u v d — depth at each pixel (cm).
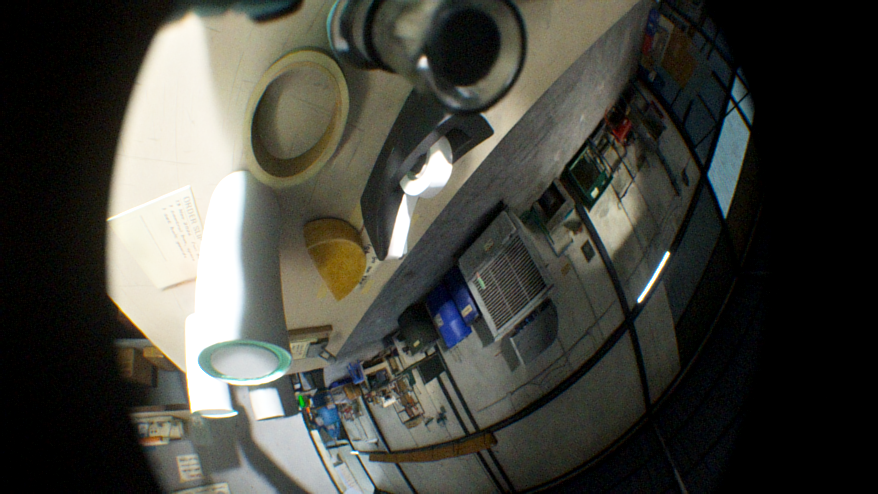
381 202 19.1
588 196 299.9
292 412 111.0
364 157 18.3
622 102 240.2
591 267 337.8
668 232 186.5
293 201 15.6
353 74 11.2
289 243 18.4
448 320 368.9
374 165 19.5
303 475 78.5
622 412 230.4
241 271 6.9
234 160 7.4
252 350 6.9
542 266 250.2
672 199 168.4
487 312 294.3
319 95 10.6
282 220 15.8
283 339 9.5
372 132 16.7
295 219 17.1
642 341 229.9
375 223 19.7
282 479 58.4
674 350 143.1
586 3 8.2
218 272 5.1
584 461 265.9
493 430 435.1
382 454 694.5
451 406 514.6
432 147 16.4
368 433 777.9
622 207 284.3
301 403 136.0
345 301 36.1
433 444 554.7
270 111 8.1
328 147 12.6
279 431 87.3
